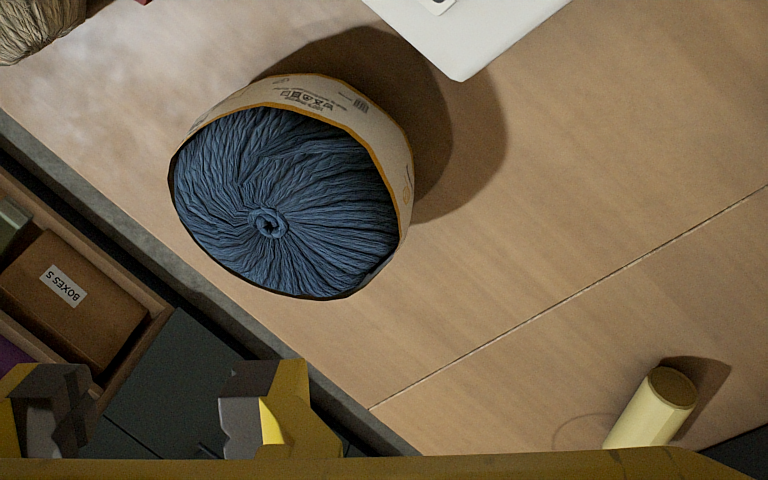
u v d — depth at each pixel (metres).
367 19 0.309
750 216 0.313
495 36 0.252
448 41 0.263
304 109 0.283
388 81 0.322
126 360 1.536
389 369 0.414
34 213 1.608
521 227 0.344
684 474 0.092
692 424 0.382
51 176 1.676
